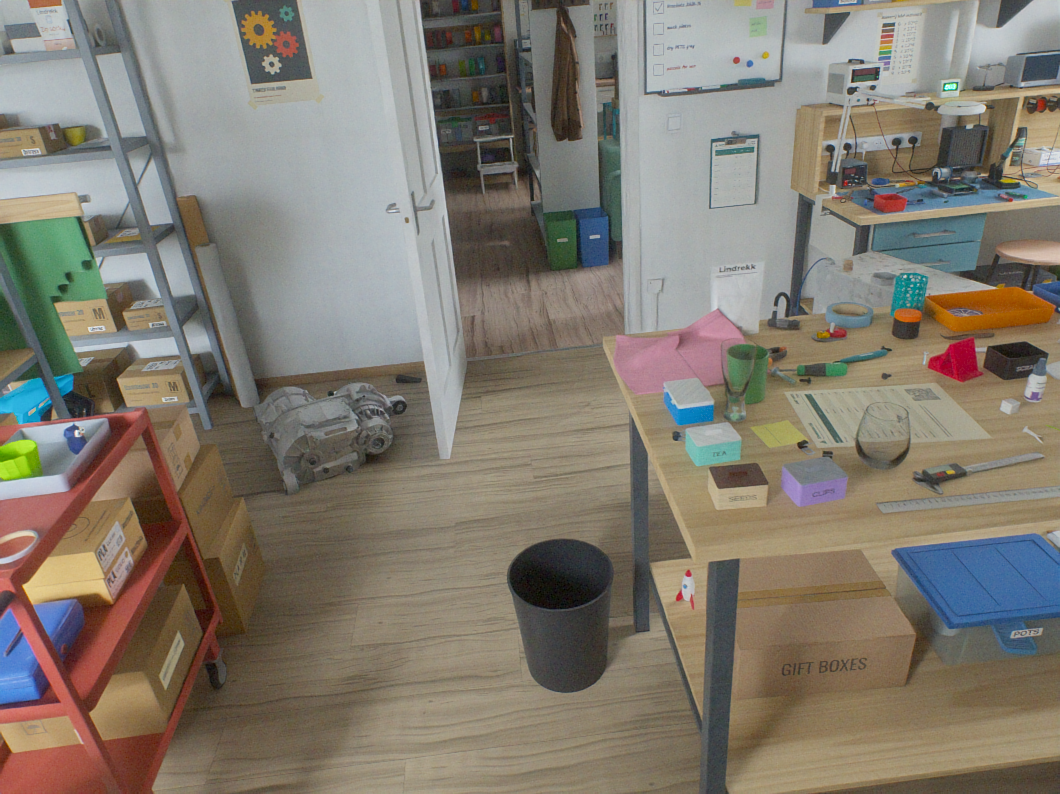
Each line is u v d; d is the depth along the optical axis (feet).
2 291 6.858
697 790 5.580
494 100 25.010
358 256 11.589
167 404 11.301
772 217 11.850
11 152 9.531
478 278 16.645
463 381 11.942
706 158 11.340
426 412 11.232
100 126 10.444
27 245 6.689
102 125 10.440
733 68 10.752
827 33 10.533
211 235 11.257
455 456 10.053
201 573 6.481
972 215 9.746
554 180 16.665
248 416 11.588
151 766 5.259
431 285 9.733
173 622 5.889
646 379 5.155
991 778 5.479
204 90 10.344
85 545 5.377
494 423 10.767
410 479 9.642
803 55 10.779
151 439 5.848
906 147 11.448
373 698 6.579
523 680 6.621
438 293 10.268
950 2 10.616
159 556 5.978
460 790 5.734
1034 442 4.129
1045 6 10.745
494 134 25.199
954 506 3.691
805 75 10.907
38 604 5.226
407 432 10.739
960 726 5.079
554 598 6.924
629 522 8.488
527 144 20.406
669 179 11.439
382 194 11.188
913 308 5.662
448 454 9.928
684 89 10.628
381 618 7.449
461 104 25.567
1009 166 11.325
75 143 10.094
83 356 11.566
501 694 6.505
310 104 10.537
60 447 5.524
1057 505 3.643
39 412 9.731
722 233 11.903
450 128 25.894
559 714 6.274
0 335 7.018
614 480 9.251
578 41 15.408
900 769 4.840
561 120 15.490
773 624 5.337
